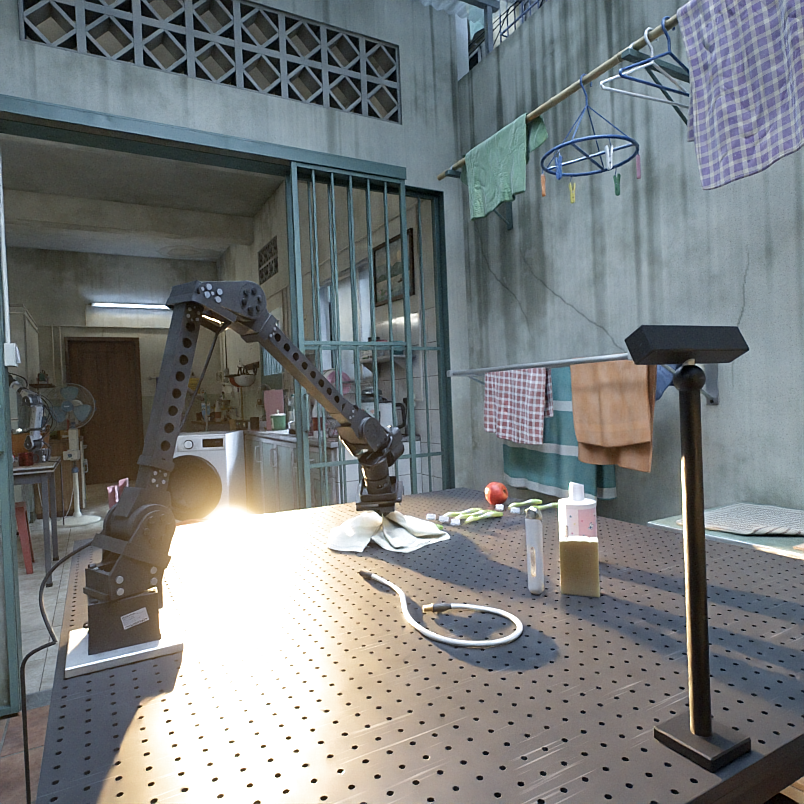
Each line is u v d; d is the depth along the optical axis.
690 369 0.519
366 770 0.516
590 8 2.223
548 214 2.472
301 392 2.541
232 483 4.531
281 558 1.221
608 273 2.201
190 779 0.513
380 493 1.273
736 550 1.144
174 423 0.862
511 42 2.634
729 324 1.793
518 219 2.644
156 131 2.251
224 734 0.581
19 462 3.512
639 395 1.793
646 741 0.541
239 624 0.870
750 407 1.746
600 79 2.195
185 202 6.205
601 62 2.187
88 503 6.529
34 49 2.103
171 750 0.558
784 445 1.665
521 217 2.625
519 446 2.514
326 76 2.670
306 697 0.647
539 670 0.687
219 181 5.657
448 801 0.472
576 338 2.360
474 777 0.500
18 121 2.076
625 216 2.120
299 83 3.964
